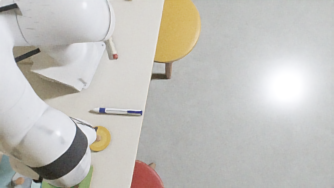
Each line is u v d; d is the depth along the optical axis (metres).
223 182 1.344
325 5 1.495
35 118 0.432
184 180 1.335
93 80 0.841
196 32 1.123
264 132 1.388
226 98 1.399
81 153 0.475
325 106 1.423
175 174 1.336
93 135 0.644
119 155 0.817
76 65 0.768
